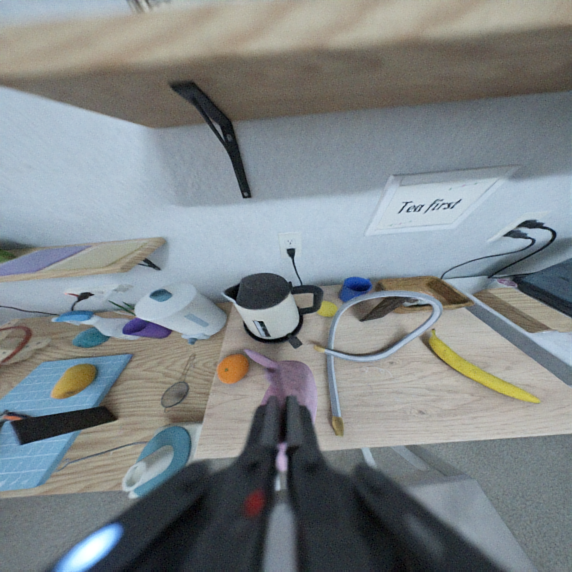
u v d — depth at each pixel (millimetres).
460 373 308
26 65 88
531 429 242
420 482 238
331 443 245
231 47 88
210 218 356
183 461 279
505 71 139
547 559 500
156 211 334
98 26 80
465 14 84
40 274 280
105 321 494
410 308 387
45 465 310
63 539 587
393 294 288
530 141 269
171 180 285
